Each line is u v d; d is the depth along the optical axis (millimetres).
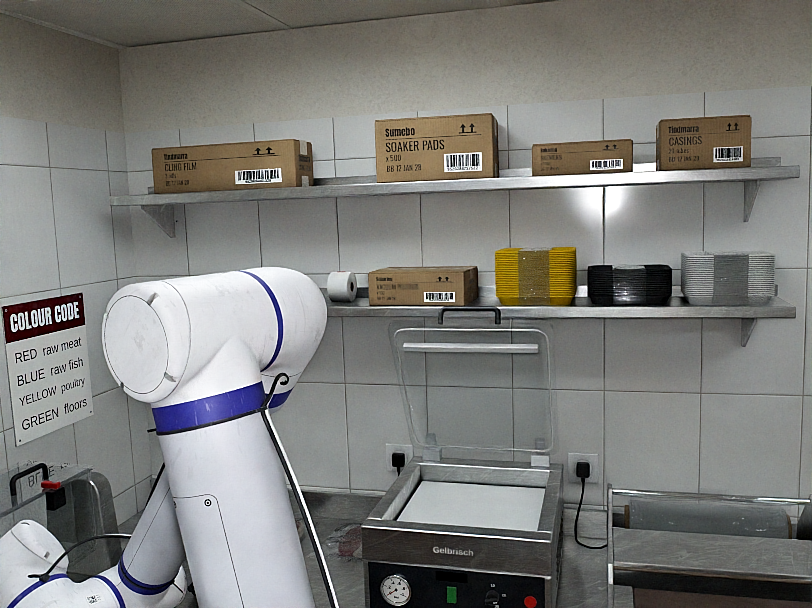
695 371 1943
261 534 734
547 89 1954
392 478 2207
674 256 1919
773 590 1589
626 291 1788
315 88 2119
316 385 2232
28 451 1899
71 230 2059
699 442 1963
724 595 1618
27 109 1905
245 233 2228
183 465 729
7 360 1825
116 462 2249
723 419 1940
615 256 1958
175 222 2285
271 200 2192
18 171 1868
